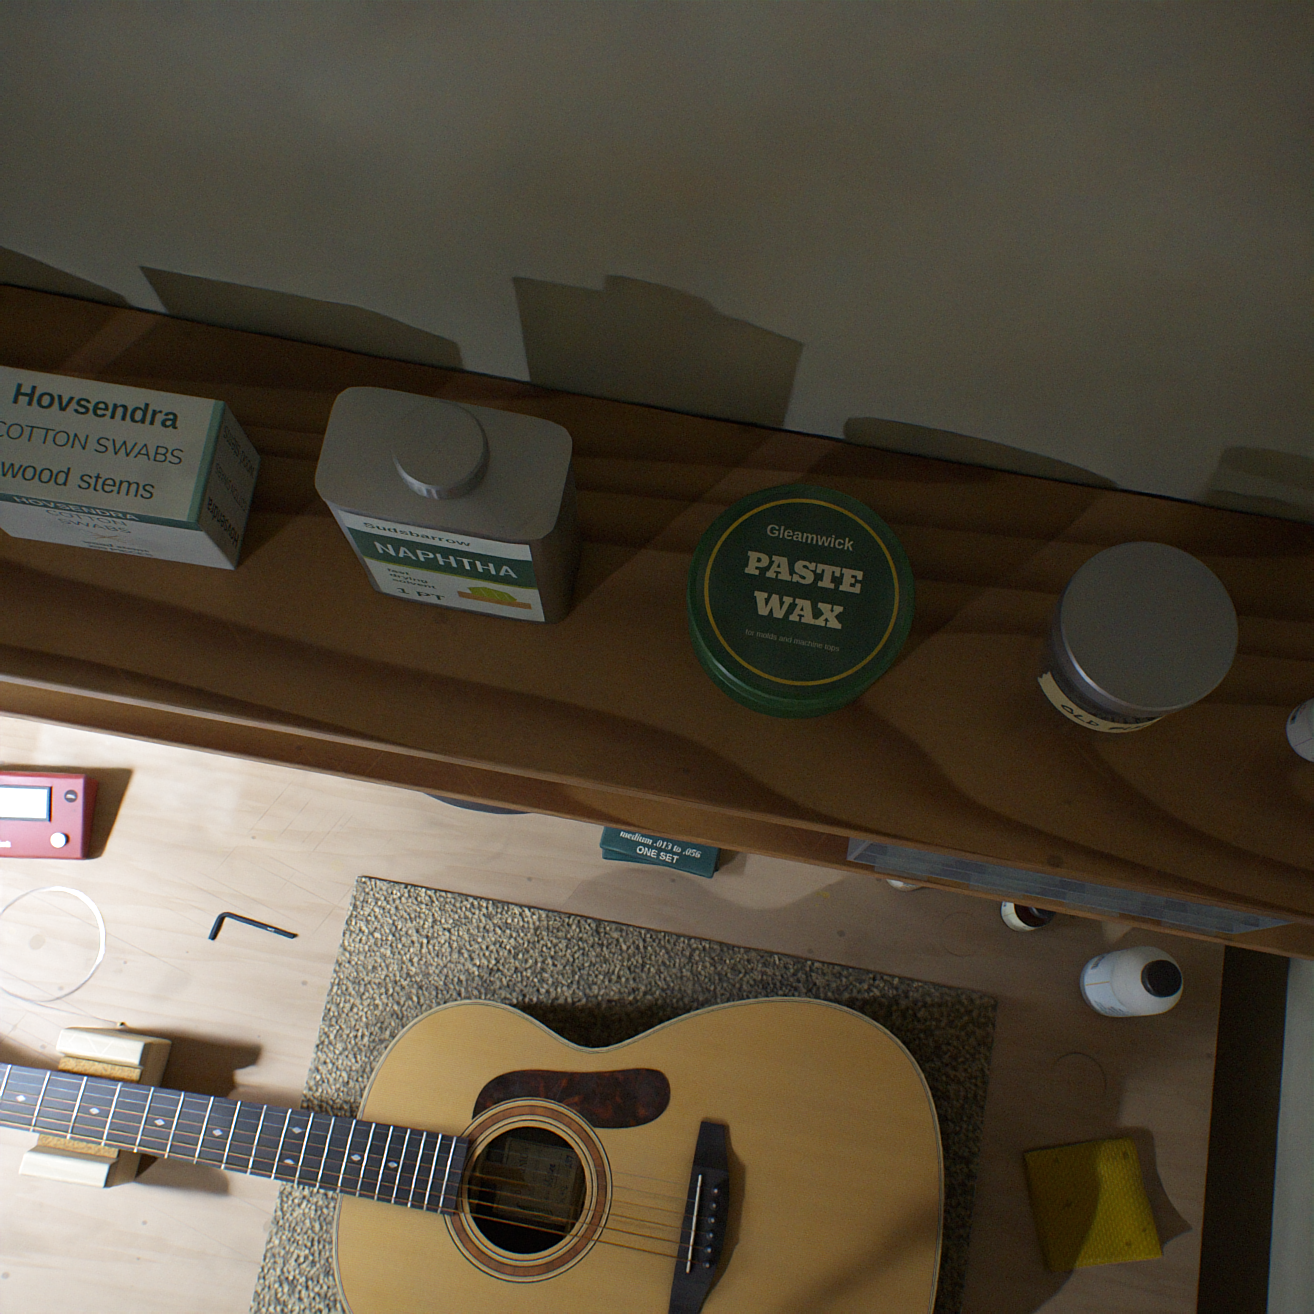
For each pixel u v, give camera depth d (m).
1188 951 1.421
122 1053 1.296
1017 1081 1.388
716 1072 1.281
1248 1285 1.445
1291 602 0.768
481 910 1.405
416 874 1.419
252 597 0.754
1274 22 0.453
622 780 0.737
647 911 1.416
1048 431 0.734
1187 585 0.675
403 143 0.596
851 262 0.618
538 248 0.654
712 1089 1.277
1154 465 0.750
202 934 1.401
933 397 0.721
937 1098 1.376
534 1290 1.240
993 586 0.766
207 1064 1.374
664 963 1.398
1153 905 1.019
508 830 1.431
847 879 1.428
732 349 0.711
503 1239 1.335
